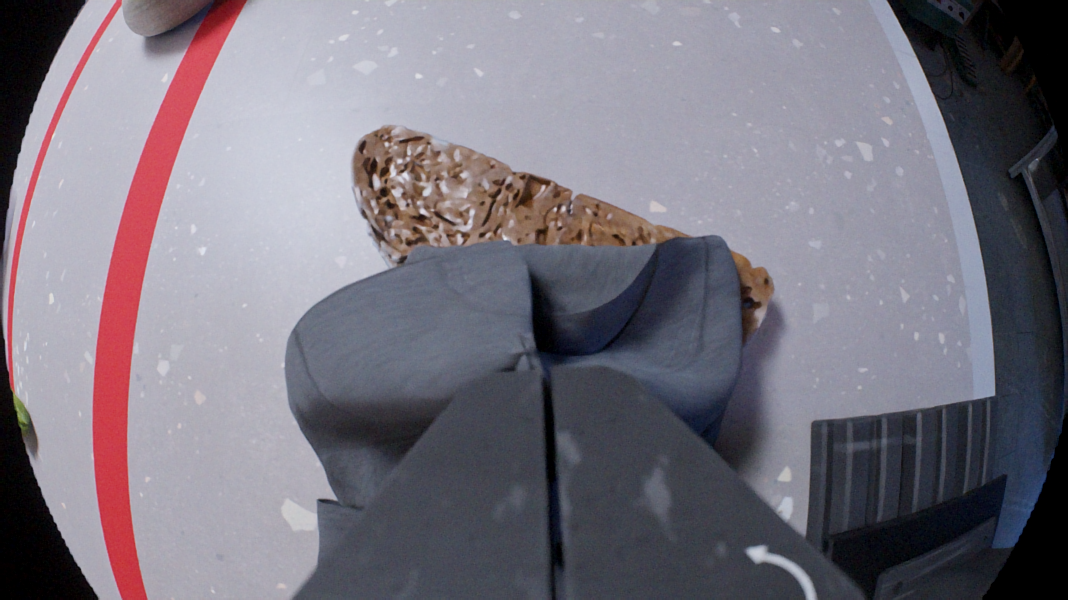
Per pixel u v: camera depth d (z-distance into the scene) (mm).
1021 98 1405
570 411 78
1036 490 869
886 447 142
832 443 160
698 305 153
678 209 198
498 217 182
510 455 69
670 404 122
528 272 133
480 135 206
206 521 160
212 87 219
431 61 218
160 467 165
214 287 188
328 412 139
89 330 181
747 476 169
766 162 204
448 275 139
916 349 181
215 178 203
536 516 58
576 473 64
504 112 210
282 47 225
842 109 215
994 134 1285
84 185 206
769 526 51
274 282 189
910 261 193
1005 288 1103
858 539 128
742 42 225
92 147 214
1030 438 952
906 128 214
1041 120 1401
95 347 179
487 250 146
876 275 191
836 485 146
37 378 171
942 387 176
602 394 82
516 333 100
